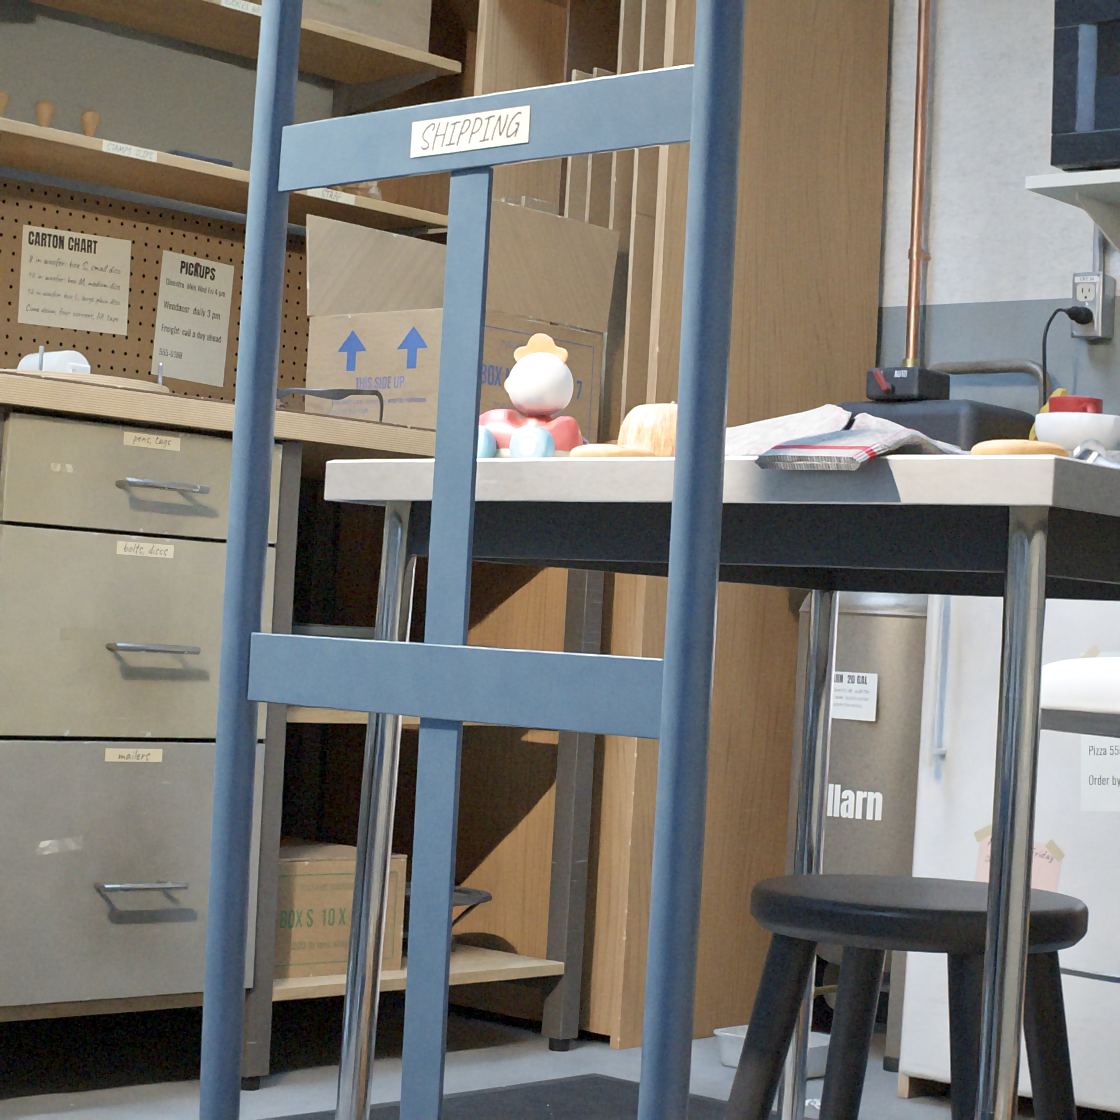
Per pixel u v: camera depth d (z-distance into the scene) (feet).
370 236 12.418
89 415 9.652
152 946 9.935
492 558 5.910
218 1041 4.636
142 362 12.517
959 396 13.242
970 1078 5.550
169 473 9.950
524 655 4.165
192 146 12.890
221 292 12.893
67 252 12.137
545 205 13.051
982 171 13.208
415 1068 4.301
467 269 4.319
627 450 5.292
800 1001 5.860
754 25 12.639
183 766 10.040
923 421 12.119
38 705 9.489
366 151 4.509
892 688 11.836
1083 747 10.375
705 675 3.905
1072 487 4.437
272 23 4.683
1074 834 10.380
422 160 4.404
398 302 12.541
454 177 4.355
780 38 12.808
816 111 13.056
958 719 10.825
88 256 12.235
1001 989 4.489
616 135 4.086
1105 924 10.246
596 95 4.121
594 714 4.050
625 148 4.072
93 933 9.708
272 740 10.435
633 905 12.080
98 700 9.708
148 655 9.892
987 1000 4.504
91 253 12.249
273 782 10.444
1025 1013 6.042
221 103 13.028
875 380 12.340
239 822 4.651
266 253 4.670
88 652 9.666
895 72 13.640
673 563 3.919
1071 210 12.808
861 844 11.856
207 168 11.757
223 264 12.897
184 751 10.043
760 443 5.119
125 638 9.803
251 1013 10.374
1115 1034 10.174
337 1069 11.056
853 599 11.976
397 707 4.370
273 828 10.449
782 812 12.970
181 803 10.036
